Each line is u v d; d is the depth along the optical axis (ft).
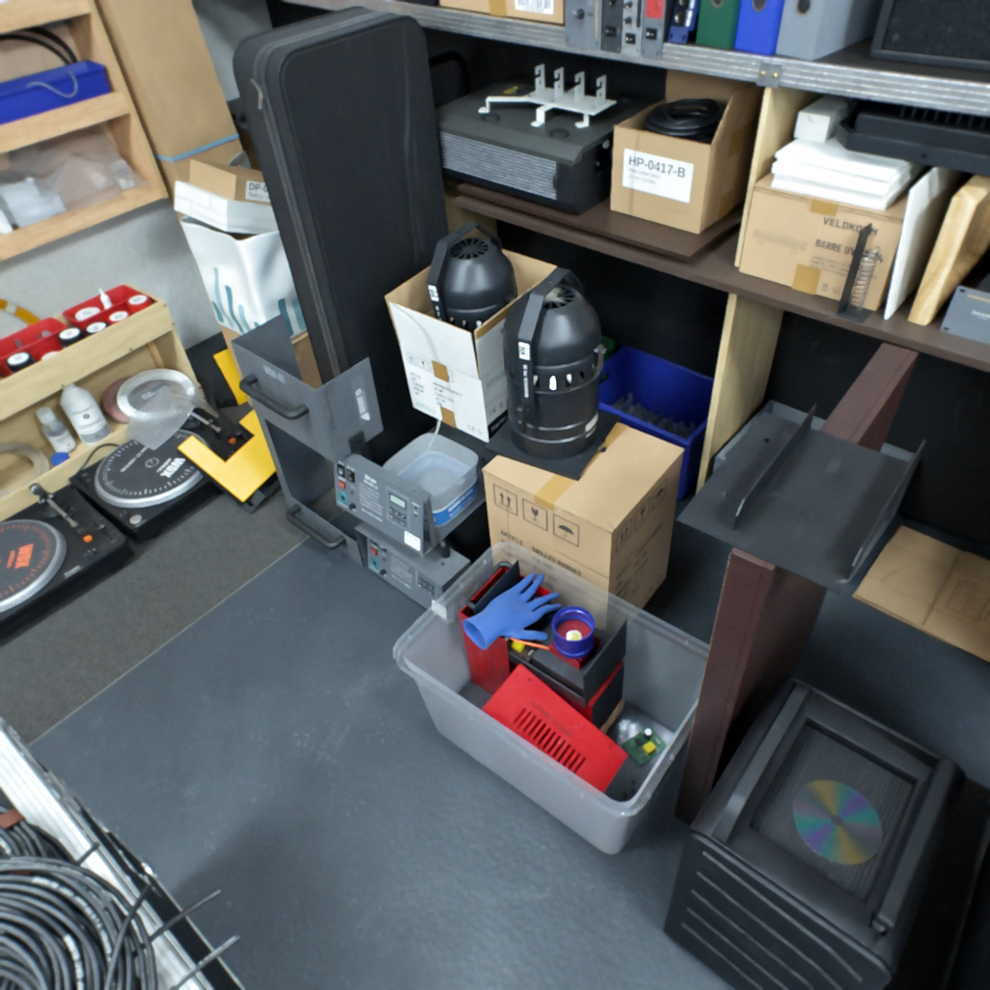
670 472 5.437
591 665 4.673
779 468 3.576
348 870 4.948
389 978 4.508
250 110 5.434
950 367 5.792
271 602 6.565
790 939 3.530
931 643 5.890
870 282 4.724
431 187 6.308
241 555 6.960
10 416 7.658
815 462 3.599
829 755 3.865
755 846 3.506
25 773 2.946
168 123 7.483
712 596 6.323
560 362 4.840
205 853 5.088
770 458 3.637
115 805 5.366
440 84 7.502
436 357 5.777
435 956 4.571
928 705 5.528
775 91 4.602
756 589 3.286
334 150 5.512
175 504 7.110
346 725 5.682
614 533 5.002
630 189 5.648
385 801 5.252
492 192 6.242
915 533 6.646
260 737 5.659
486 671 5.570
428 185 6.276
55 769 5.592
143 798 5.388
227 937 4.722
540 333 4.777
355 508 6.188
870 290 4.753
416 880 4.877
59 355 7.142
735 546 3.257
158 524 7.081
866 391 3.964
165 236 8.761
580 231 5.865
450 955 4.570
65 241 7.999
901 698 5.577
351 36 5.240
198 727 5.753
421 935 4.655
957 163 4.190
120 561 6.842
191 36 7.380
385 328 6.626
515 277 5.738
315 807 5.255
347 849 5.042
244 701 5.885
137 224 8.472
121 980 2.244
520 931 4.636
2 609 6.265
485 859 4.940
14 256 7.709
